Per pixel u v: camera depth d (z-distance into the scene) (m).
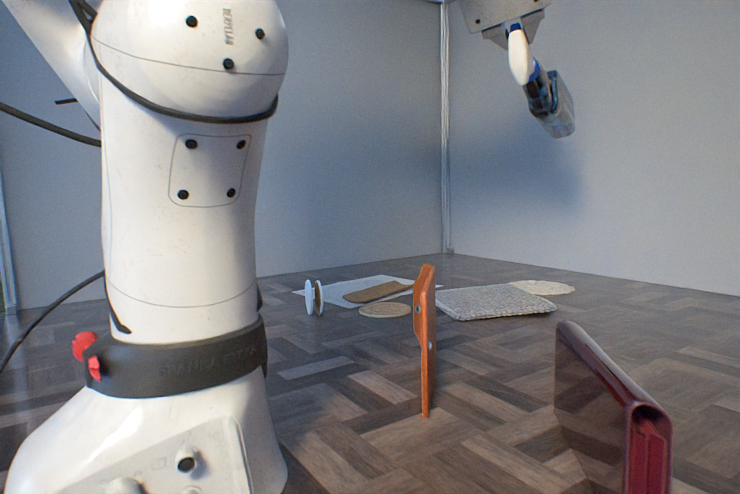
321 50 1.372
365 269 1.409
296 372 0.660
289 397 0.584
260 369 0.404
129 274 0.342
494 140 1.477
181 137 0.298
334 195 1.439
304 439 0.488
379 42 1.473
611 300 0.989
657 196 1.105
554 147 1.310
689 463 0.430
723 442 0.462
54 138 1.052
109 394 0.344
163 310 0.343
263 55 0.288
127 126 0.300
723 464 0.427
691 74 1.025
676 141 1.061
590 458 0.397
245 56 0.279
